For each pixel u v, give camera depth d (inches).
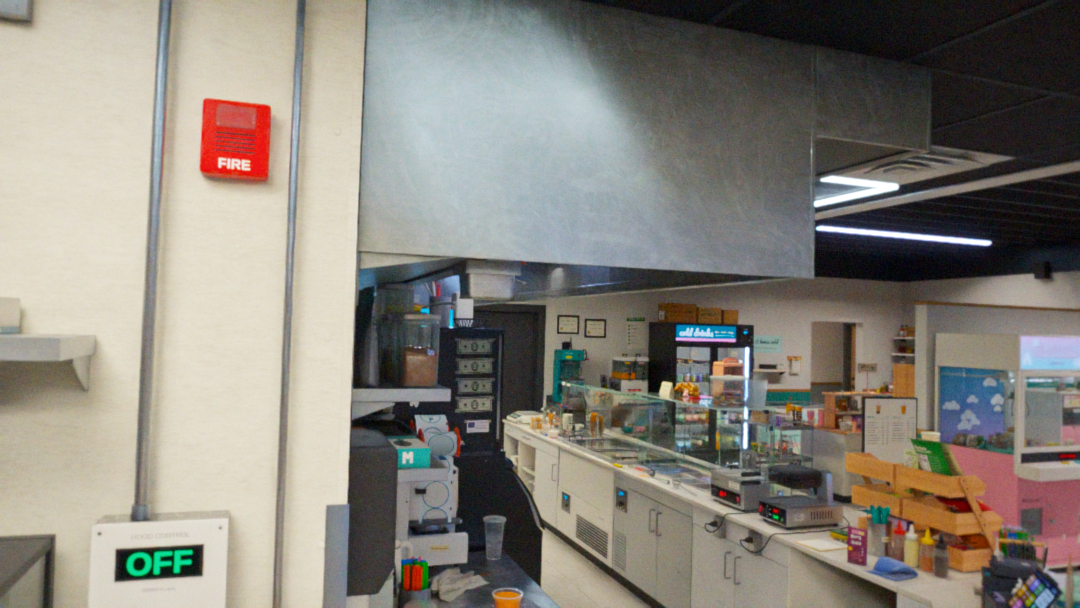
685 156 69.68
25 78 51.49
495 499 132.28
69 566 51.55
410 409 127.78
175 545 50.65
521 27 64.67
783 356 443.52
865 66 77.07
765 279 78.17
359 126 58.94
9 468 50.54
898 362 472.37
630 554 206.53
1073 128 100.91
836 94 75.72
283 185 56.99
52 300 51.68
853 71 76.53
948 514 126.72
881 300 469.20
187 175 54.78
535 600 106.82
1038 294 389.01
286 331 55.38
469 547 130.48
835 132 75.53
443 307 143.60
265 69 56.79
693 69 70.24
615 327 407.81
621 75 67.73
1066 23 67.79
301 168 57.46
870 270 466.96
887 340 469.91
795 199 73.66
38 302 51.40
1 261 50.73
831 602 146.46
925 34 71.52
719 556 166.01
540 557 134.74
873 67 77.42
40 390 51.29
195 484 54.37
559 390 390.53
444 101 62.24
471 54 63.12
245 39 56.36
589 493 235.29
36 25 51.79
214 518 52.26
